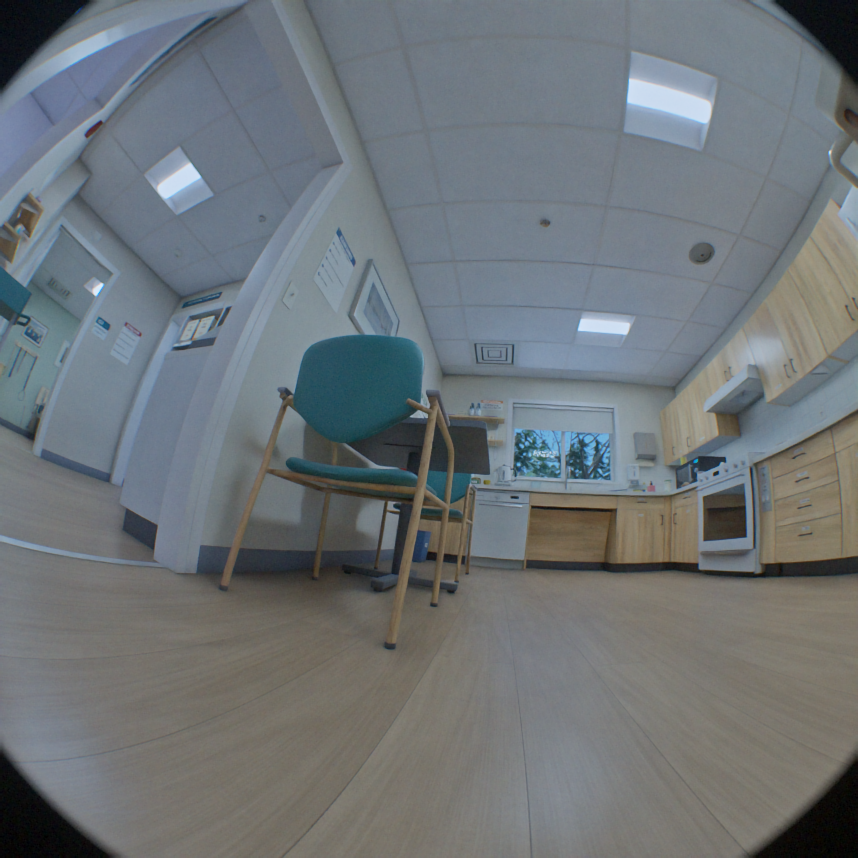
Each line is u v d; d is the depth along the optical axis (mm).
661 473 3476
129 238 2139
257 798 114
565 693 413
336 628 691
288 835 81
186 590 613
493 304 3059
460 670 532
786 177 821
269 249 1177
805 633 305
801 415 1426
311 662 464
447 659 590
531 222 2073
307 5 580
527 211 1985
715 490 1957
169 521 776
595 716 316
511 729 309
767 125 596
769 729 109
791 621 418
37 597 191
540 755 238
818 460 920
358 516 2066
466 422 1275
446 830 118
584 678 469
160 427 1040
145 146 1227
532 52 874
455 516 2044
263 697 301
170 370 1156
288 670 407
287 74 852
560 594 1541
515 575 2446
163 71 683
